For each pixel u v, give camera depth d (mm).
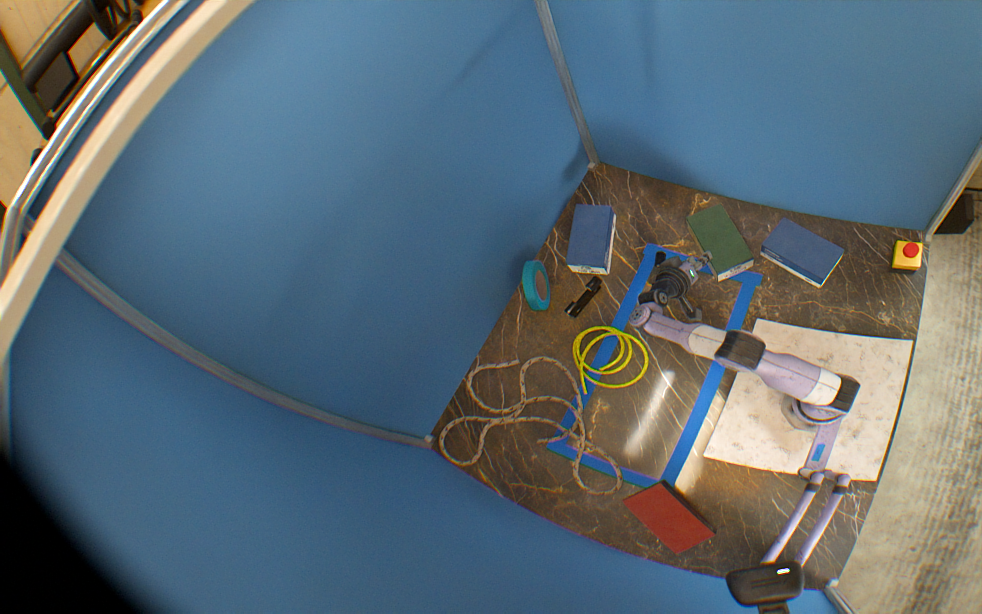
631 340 851
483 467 514
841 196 1027
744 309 910
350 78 528
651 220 1130
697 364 798
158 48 218
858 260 983
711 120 1008
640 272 1004
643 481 543
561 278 984
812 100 876
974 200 1781
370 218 551
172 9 232
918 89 777
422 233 665
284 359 298
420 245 657
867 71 794
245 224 317
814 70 833
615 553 352
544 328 864
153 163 189
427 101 686
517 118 939
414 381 566
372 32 565
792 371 530
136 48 179
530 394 710
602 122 1162
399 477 294
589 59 1030
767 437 624
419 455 441
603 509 469
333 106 497
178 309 151
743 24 827
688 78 954
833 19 758
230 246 281
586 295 916
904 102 805
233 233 292
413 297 620
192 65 269
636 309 685
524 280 860
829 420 581
